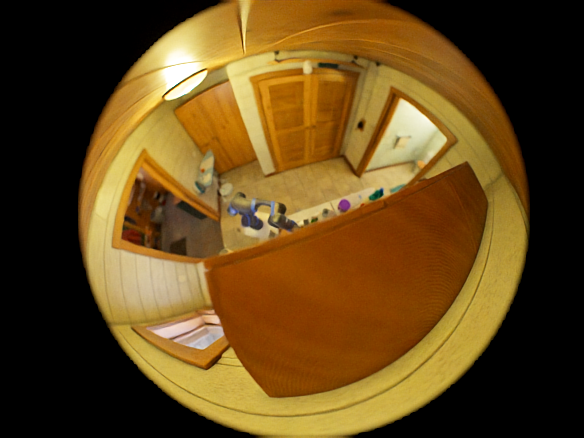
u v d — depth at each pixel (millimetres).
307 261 175
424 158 2585
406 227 189
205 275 162
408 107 1206
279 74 994
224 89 1224
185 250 2192
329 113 1835
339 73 1104
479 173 382
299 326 139
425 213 199
